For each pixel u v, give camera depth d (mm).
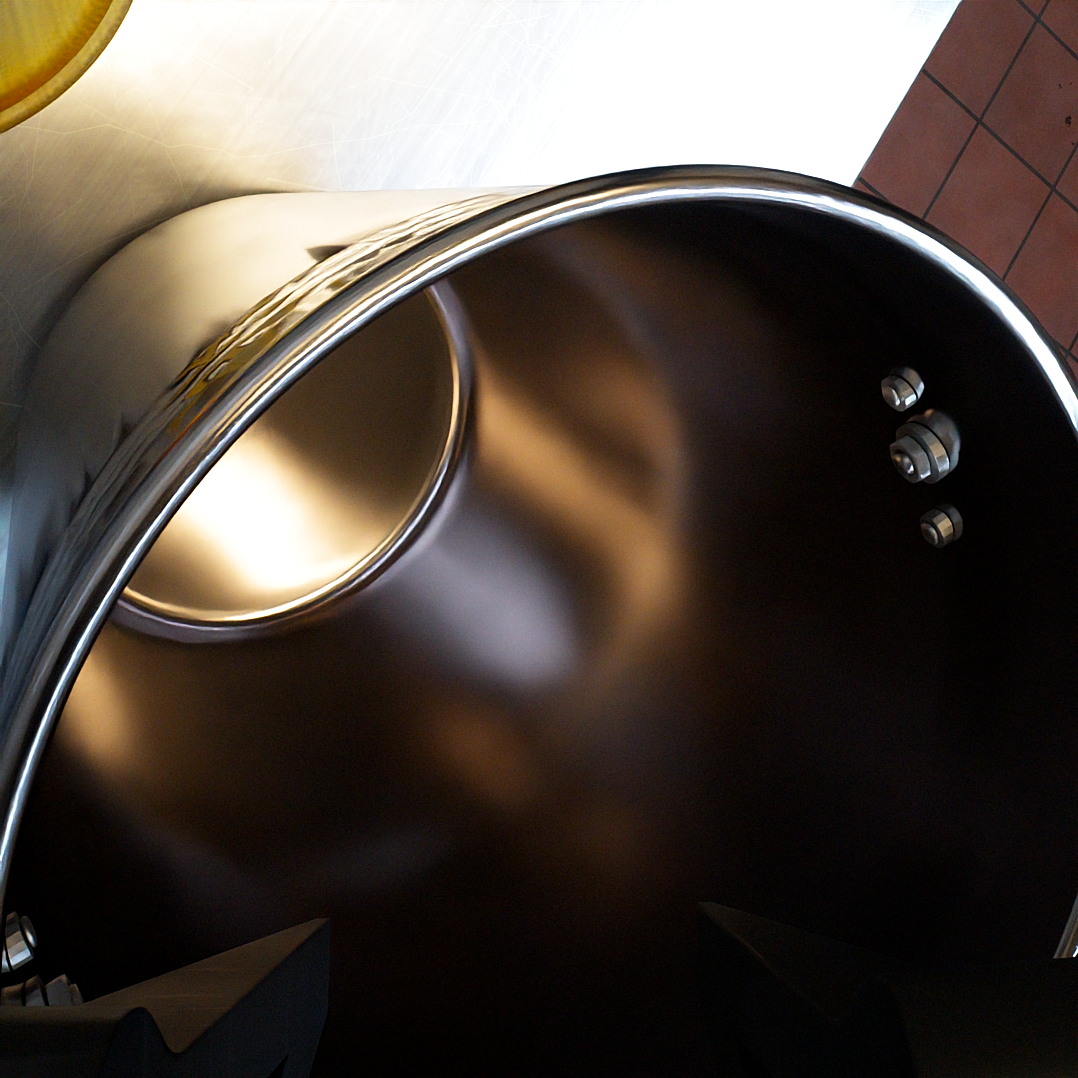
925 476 333
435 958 353
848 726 359
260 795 398
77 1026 110
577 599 439
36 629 232
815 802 355
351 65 490
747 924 166
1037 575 320
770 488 389
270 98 478
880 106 598
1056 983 117
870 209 264
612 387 438
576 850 378
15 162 442
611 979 344
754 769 371
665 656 407
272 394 214
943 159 1782
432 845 388
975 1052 111
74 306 423
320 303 220
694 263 356
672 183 244
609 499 443
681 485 418
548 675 428
